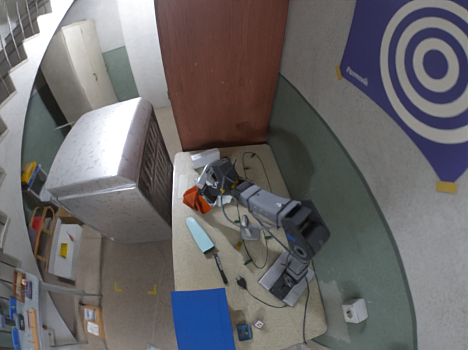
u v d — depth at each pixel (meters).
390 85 0.235
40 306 0.332
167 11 0.451
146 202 0.827
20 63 0.433
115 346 0.709
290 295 0.554
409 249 0.214
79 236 1.275
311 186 0.658
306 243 0.314
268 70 0.744
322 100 0.504
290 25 0.549
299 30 0.504
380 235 0.310
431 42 0.096
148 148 1.000
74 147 0.747
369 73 0.283
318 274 0.601
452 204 0.124
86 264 1.137
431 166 0.173
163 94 2.516
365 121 0.341
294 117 0.725
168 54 0.607
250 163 0.990
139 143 0.842
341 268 0.457
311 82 0.540
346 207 0.451
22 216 0.593
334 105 0.450
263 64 0.715
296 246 0.341
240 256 0.675
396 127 0.250
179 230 0.738
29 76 0.582
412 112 0.199
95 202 0.728
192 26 0.528
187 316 0.436
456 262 0.088
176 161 0.989
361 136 0.365
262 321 0.481
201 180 0.584
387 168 0.292
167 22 0.490
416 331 0.107
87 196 0.674
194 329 0.408
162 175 1.260
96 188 0.667
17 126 0.569
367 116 0.331
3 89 0.390
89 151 0.724
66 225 1.262
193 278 0.610
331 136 0.495
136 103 1.001
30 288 0.353
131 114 0.917
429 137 0.171
